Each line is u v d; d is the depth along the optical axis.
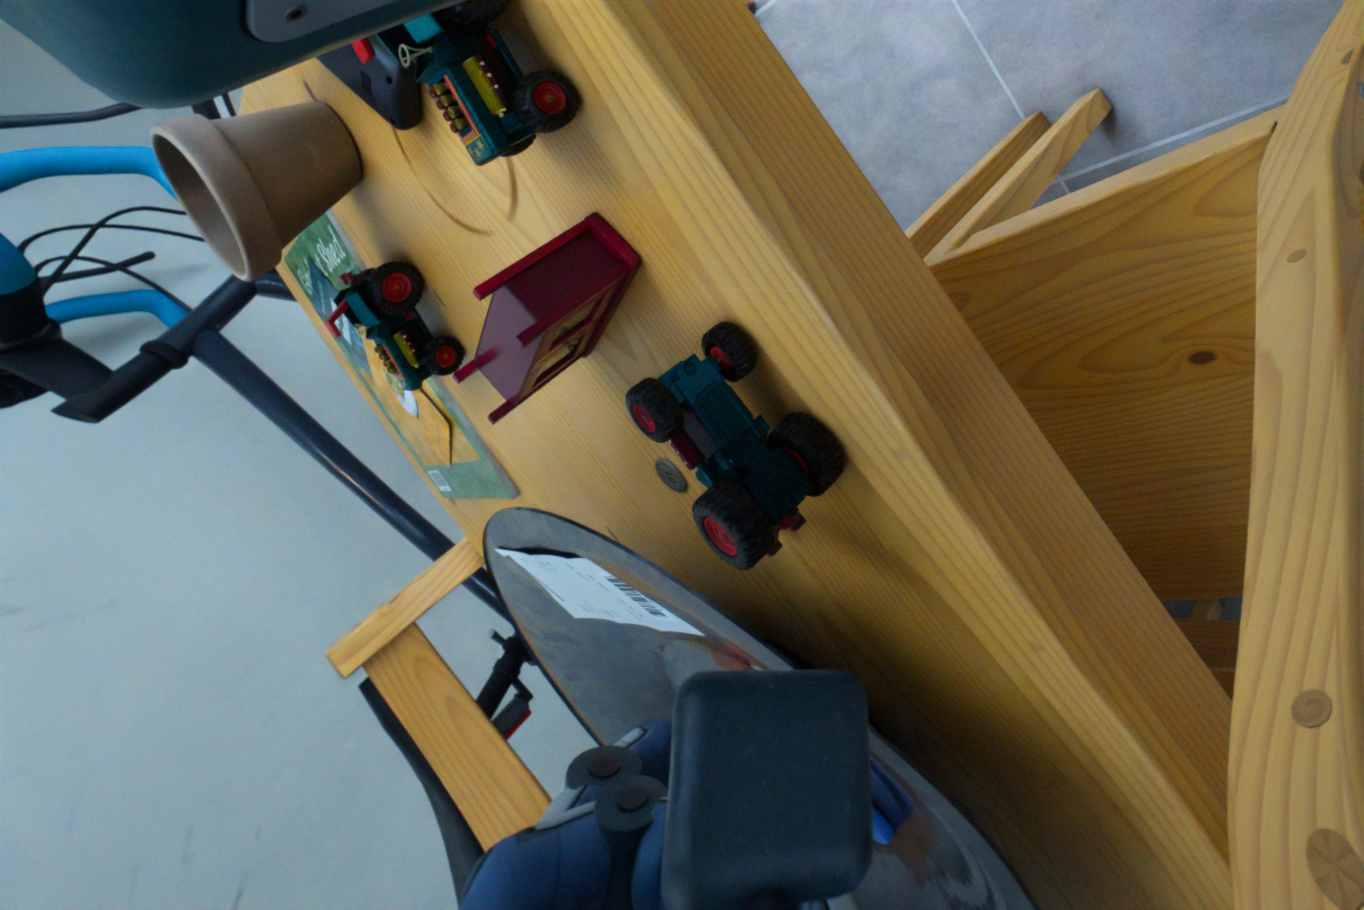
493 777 0.826
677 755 0.069
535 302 0.389
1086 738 0.396
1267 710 0.175
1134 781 0.391
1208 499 0.673
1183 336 0.620
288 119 0.531
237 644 1.067
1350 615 0.186
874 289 0.423
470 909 0.133
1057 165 0.939
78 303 1.024
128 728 1.020
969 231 0.794
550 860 0.136
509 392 0.444
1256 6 0.932
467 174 0.486
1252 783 0.162
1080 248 0.637
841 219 0.427
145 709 1.026
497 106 0.370
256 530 1.103
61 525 1.023
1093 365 0.679
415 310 0.604
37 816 0.995
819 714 0.073
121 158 0.780
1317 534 0.214
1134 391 0.668
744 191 0.361
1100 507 0.744
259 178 0.496
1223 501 0.666
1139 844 0.414
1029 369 0.720
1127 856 0.425
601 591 0.506
